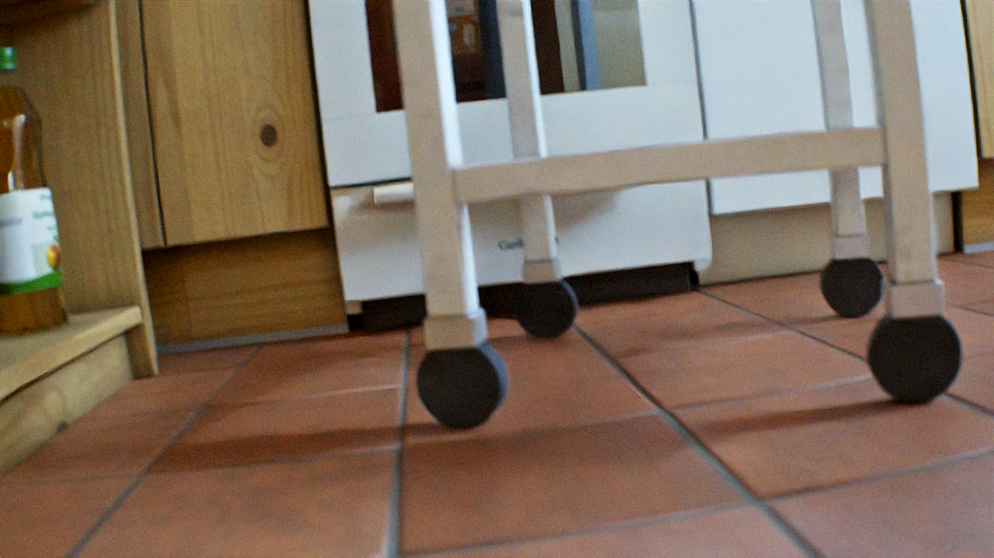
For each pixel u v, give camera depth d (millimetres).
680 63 1137
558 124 1131
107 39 978
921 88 573
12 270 831
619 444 616
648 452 592
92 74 981
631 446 608
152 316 1190
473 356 684
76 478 648
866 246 916
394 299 1206
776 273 1294
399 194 1097
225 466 658
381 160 1114
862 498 461
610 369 839
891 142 584
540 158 646
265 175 1121
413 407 777
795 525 442
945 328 596
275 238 1195
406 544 479
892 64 575
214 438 734
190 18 1087
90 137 990
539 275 1007
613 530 468
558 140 1133
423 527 501
